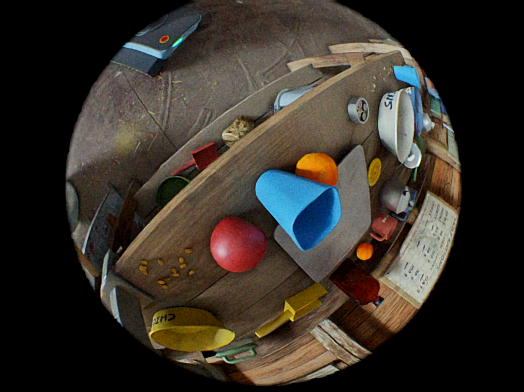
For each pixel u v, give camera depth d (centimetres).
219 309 31.4
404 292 36.7
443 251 32.0
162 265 21.6
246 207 25.1
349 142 31.1
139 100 71.3
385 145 36.3
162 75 72.2
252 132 23.7
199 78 84.0
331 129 27.6
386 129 32.0
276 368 42.0
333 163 22.7
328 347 38.0
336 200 18.6
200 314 25.9
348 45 93.1
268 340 49.1
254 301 35.7
